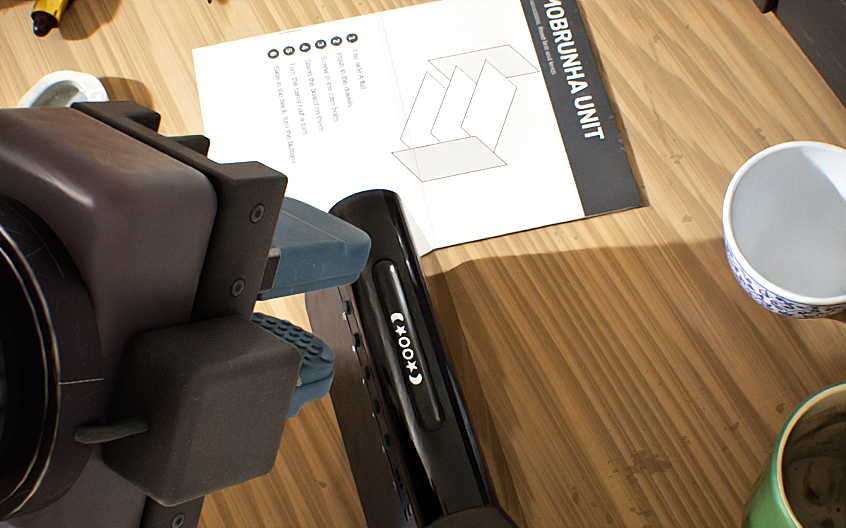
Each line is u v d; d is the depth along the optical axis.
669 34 0.754
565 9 0.761
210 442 0.288
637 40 0.753
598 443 0.656
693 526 0.637
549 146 0.724
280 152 0.729
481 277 0.696
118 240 0.274
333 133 0.733
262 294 0.335
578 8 0.762
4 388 0.263
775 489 0.546
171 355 0.282
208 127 0.738
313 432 0.664
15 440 0.273
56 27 0.769
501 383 0.671
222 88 0.748
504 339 0.681
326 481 0.653
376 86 0.744
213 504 0.651
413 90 0.742
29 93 0.740
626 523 0.639
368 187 0.718
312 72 0.750
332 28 0.762
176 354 0.283
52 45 0.769
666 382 0.668
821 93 0.735
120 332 0.284
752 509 0.596
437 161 0.723
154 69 0.758
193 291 0.299
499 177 0.717
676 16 0.759
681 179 0.715
